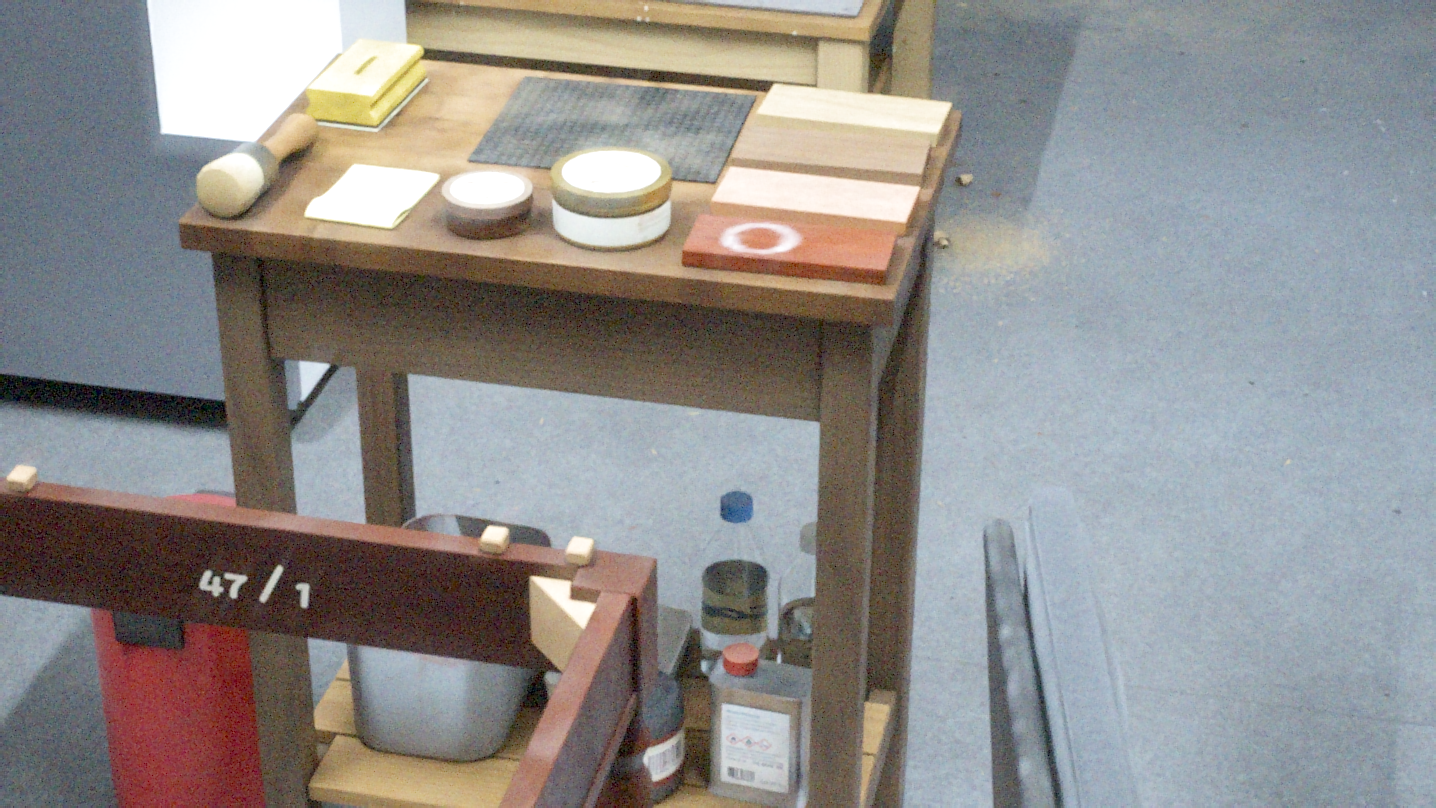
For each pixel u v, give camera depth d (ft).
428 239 7.037
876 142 7.504
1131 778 4.479
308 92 7.659
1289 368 11.791
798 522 10.626
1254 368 11.788
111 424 11.270
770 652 8.743
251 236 7.093
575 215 6.953
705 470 10.976
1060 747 4.589
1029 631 5.000
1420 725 9.462
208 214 7.161
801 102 7.754
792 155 7.421
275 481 7.548
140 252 10.726
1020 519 10.659
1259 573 10.325
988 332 12.068
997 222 13.088
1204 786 9.143
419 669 8.037
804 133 7.556
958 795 9.088
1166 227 13.054
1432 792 9.124
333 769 8.173
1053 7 15.684
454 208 7.016
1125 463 11.053
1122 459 11.082
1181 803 9.059
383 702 8.137
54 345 11.049
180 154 10.458
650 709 7.915
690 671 8.644
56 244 10.799
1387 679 9.709
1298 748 9.337
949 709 9.524
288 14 10.939
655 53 11.719
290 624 6.395
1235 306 12.315
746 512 8.313
